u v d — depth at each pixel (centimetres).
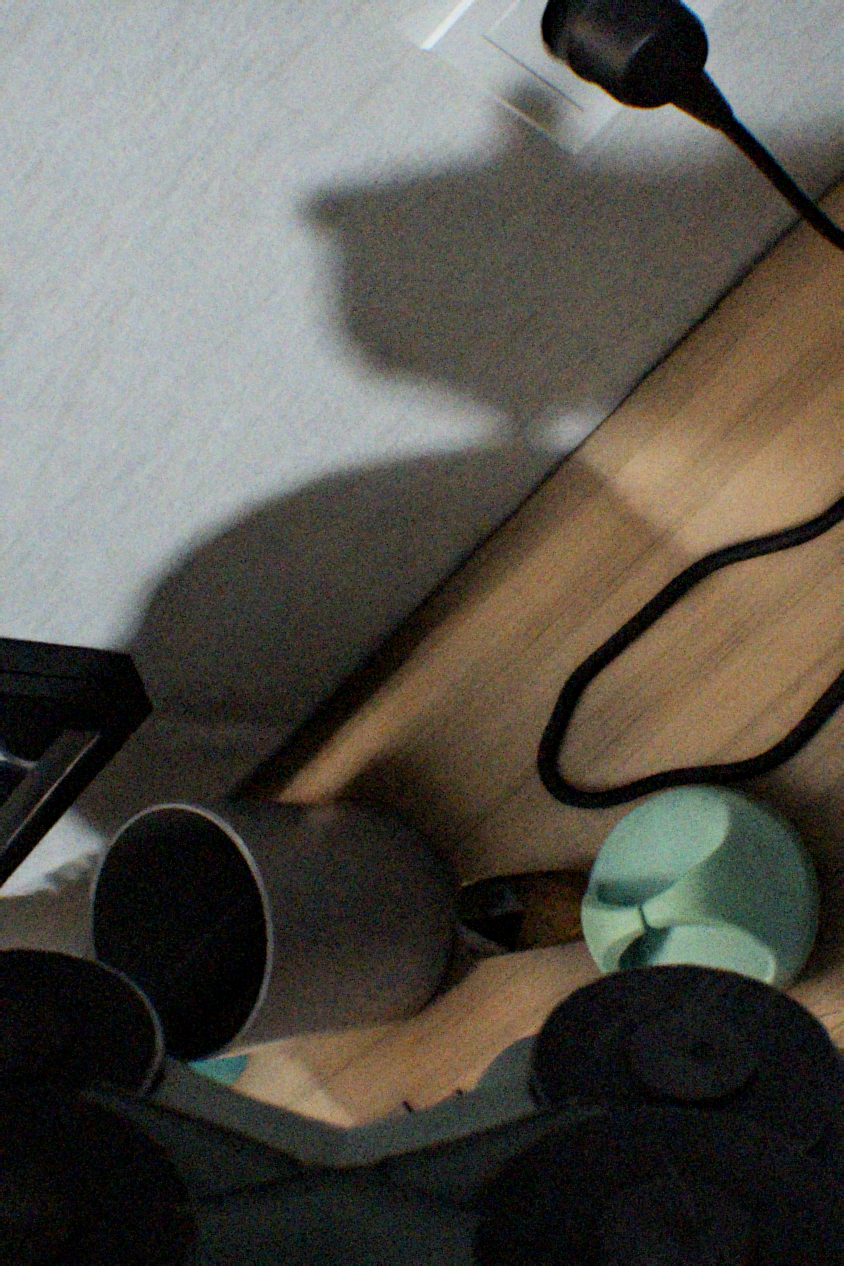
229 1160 6.0
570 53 36.0
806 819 50.0
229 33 33.0
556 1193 5.9
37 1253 5.4
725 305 53.7
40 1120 6.1
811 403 51.3
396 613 61.0
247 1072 64.5
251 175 37.4
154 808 53.1
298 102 36.1
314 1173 6.0
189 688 57.1
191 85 33.8
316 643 59.5
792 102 46.3
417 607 61.5
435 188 41.5
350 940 52.6
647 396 55.5
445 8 34.9
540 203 44.5
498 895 50.2
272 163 37.4
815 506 50.9
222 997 52.4
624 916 45.7
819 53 44.8
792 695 50.8
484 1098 6.8
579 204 45.4
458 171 41.4
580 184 44.6
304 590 55.8
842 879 48.9
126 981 7.2
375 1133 6.6
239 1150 6.1
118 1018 6.9
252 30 33.3
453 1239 5.7
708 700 52.8
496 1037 56.7
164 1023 49.5
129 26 31.3
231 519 49.6
